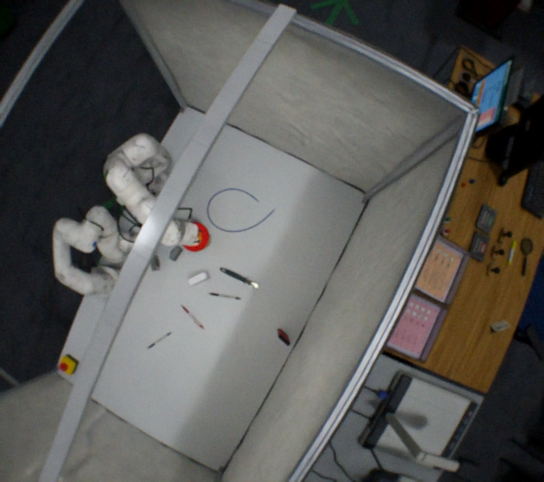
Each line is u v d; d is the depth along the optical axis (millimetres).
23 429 911
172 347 1365
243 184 1423
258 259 1397
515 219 1428
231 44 800
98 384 1348
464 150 557
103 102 2230
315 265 1394
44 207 2164
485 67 1498
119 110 2223
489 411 2033
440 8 2307
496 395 2044
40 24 2310
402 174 1019
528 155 1156
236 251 1399
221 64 941
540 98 1165
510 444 2005
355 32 2275
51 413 1079
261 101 1076
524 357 2066
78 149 2200
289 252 1399
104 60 2263
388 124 816
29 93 2248
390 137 874
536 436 2007
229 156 1434
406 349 1376
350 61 658
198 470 1267
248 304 1381
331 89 804
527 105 1421
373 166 1126
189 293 1385
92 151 2197
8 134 2218
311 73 775
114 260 1235
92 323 1372
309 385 838
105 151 2197
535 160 1119
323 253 1398
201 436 1330
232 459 1271
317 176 1426
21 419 949
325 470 1332
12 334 2082
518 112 1477
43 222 2155
